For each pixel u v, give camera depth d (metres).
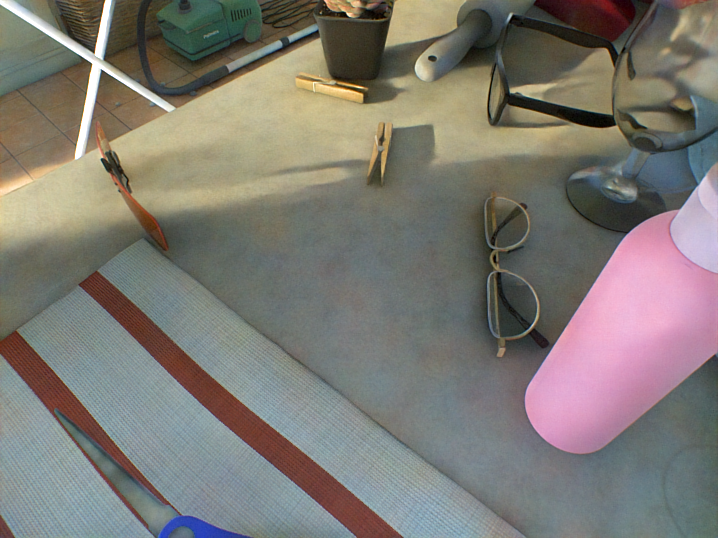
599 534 0.236
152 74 2.171
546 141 0.425
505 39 0.487
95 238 0.357
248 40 2.308
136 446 0.261
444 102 0.461
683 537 0.234
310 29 2.356
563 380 0.227
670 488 0.248
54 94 2.081
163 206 0.377
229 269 0.339
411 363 0.294
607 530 0.237
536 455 0.260
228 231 0.361
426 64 0.439
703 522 0.238
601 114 0.387
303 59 0.510
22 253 0.349
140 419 0.270
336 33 0.444
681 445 0.262
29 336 0.302
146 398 0.278
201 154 0.415
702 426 0.268
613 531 0.237
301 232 0.360
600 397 0.211
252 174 0.399
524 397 0.280
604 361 0.197
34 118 1.975
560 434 0.250
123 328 0.307
